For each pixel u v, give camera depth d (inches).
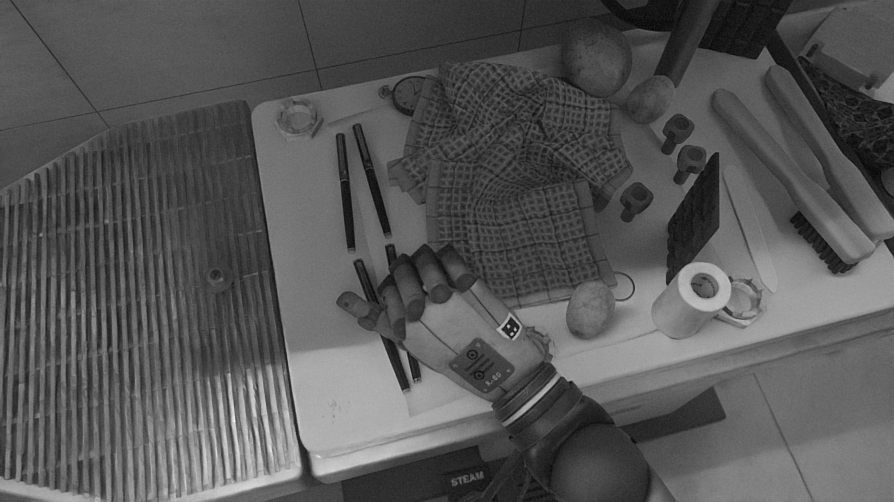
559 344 22.96
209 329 23.36
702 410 56.47
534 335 22.66
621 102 27.57
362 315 19.80
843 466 57.13
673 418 56.16
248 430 21.74
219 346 22.99
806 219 24.62
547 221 24.63
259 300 23.97
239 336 23.15
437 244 24.44
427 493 53.50
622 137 26.76
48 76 31.80
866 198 23.81
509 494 56.07
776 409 59.26
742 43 28.00
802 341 24.24
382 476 54.06
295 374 22.54
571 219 24.48
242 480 21.05
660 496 18.49
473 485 52.90
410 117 27.19
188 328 23.31
